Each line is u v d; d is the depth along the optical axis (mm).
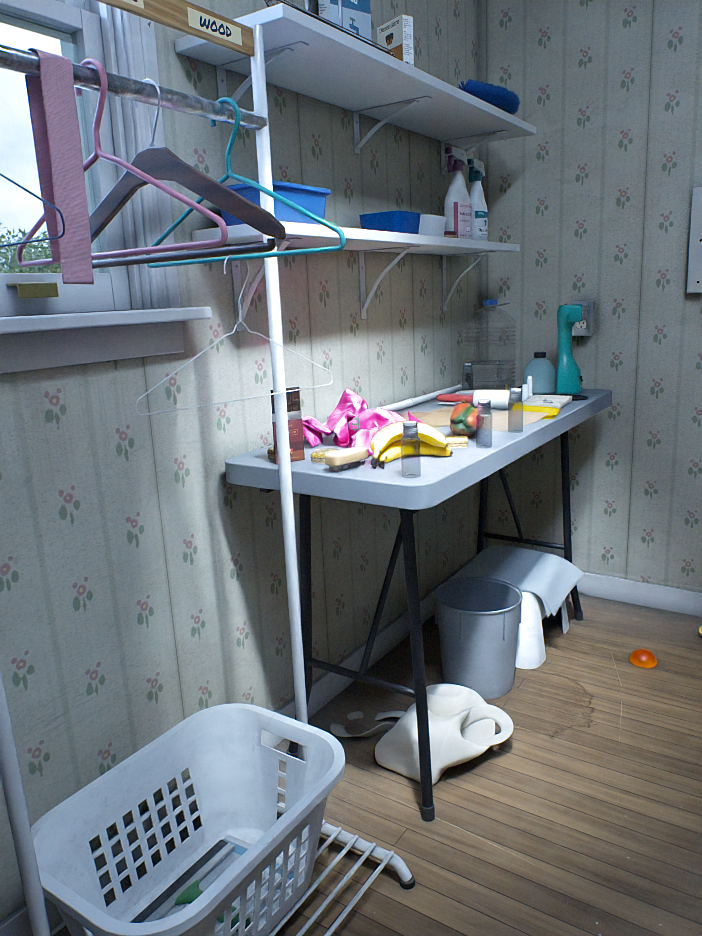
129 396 1297
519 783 1583
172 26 962
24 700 1177
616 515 2423
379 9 1837
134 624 1358
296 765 1327
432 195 2168
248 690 1663
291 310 1659
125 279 1314
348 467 1355
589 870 1335
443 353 2332
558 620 2353
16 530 1136
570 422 1860
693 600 2330
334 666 1598
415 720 1639
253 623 1655
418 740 1490
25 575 1157
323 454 1398
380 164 1912
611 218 2222
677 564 2345
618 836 1415
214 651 1553
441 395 2024
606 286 2276
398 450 1398
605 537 2461
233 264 1482
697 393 2196
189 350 1407
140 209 1276
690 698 1875
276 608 1722
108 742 1332
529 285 2414
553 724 1793
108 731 1330
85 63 863
